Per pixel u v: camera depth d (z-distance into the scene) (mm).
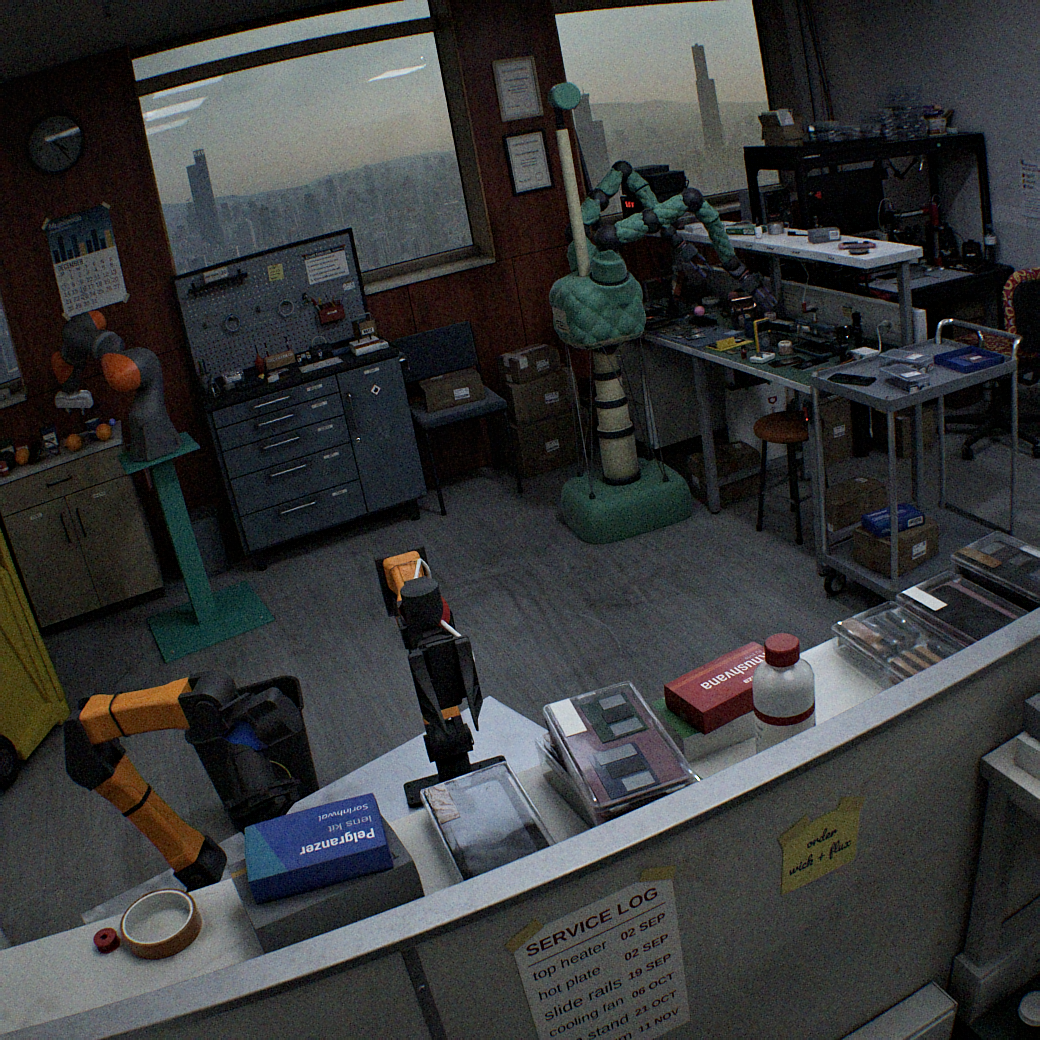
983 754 944
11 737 3508
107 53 4205
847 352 3674
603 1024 851
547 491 5116
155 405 4017
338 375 4649
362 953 722
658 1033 886
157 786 3306
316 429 4690
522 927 774
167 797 3237
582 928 798
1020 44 4228
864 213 5157
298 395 4607
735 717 1068
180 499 4199
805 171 4386
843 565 3497
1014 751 931
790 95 5713
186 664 4104
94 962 919
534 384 5223
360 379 4695
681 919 841
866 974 994
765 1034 957
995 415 4608
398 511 5242
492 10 4832
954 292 4699
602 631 3755
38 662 3681
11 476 4265
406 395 4804
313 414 4662
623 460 4478
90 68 4199
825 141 4474
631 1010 858
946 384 3063
